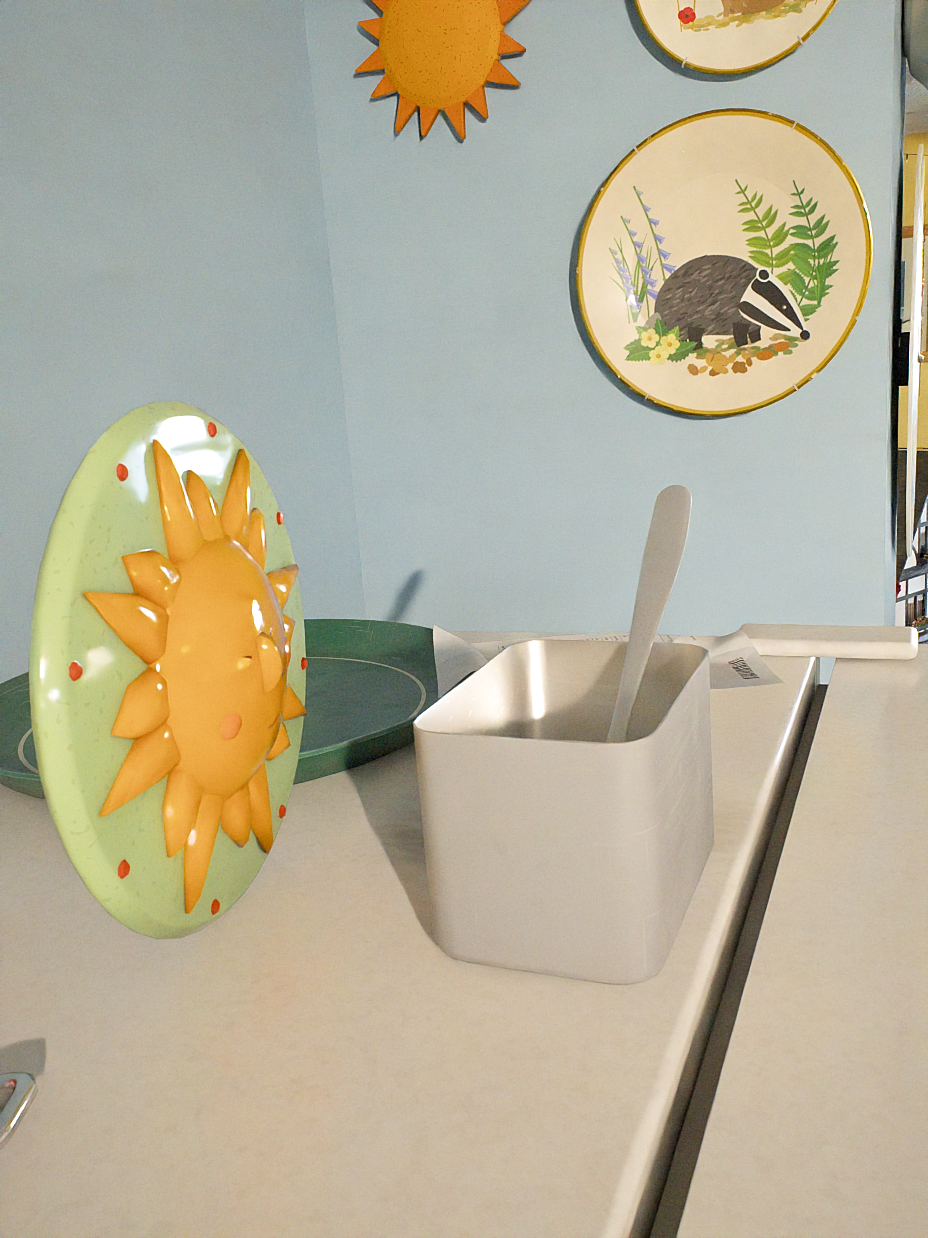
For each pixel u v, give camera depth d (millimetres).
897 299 1244
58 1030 346
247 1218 264
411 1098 301
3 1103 314
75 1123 302
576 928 341
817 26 956
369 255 1183
